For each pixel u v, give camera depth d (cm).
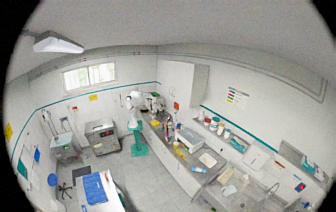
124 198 132.0
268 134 92.6
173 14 42.8
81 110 192.1
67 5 9.0
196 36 98.6
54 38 21.8
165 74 183.3
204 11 34.7
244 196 105.6
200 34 86.1
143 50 227.9
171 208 142.1
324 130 27.3
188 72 137.2
